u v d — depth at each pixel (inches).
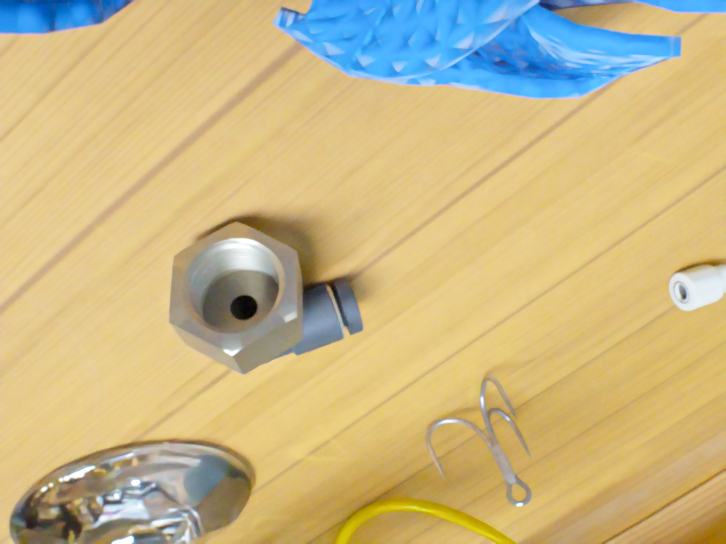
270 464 7.47
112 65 3.70
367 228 5.31
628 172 5.93
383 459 8.34
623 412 9.96
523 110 4.98
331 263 5.46
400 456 8.45
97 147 4.02
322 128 4.48
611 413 9.82
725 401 11.32
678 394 10.24
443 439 8.52
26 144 3.84
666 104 5.47
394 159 4.89
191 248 4.55
